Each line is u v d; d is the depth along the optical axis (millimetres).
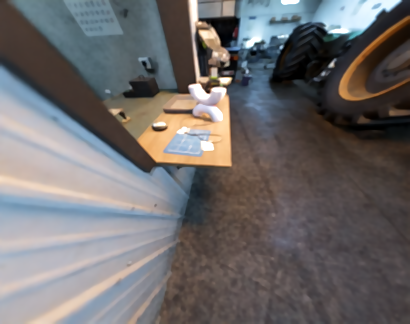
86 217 238
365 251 876
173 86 1191
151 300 537
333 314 681
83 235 233
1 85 133
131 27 840
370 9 5433
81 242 231
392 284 755
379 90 1739
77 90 184
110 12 785
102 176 264
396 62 1499
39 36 142
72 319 230
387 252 868
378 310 685
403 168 1410
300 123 2251
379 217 1037
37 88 150
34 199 156
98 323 289
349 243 913
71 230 214
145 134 597
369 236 941
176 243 868
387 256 852
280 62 4420
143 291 485
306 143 1808
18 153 149
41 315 185
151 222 504
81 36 910
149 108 845
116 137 263
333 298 722
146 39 890
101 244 277
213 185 1325
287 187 1277
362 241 919
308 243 921
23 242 158
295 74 4028
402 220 1015
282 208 1119
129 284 395
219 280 793
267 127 2179
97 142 242
